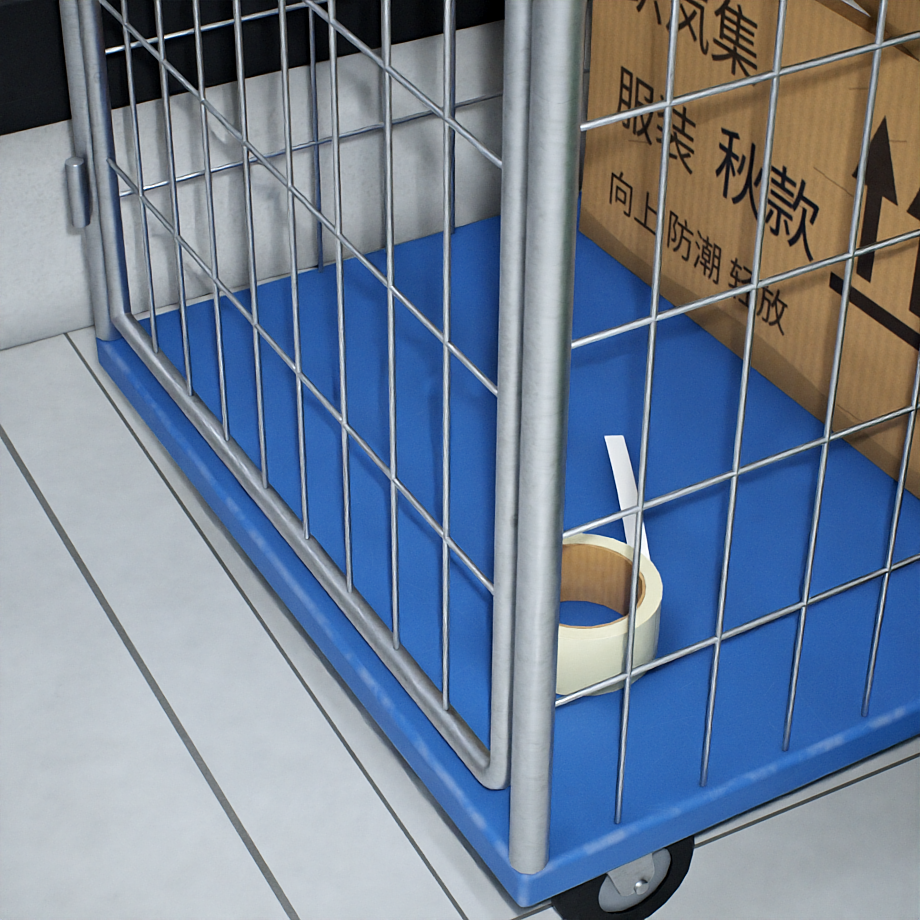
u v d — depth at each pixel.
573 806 1.235
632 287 1.671
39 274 1.872
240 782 1.484
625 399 1.553
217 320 1.388
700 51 1.517
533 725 1.126
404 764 1.499
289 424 1.526
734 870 1.423
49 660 1.581
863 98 1.378
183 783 1.483
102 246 1.559
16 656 1.584
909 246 1.386
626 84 1.614
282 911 1.393
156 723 1.529
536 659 1.098
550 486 1.032
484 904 1.398
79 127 1.501
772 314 1.542
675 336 1.617
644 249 1.662
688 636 1.351
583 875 1.220
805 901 1.402
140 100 1.792
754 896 1.405
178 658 1.583
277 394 1.555
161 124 1.849
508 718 1.161
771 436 1.518
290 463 1.490
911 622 1.363
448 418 1.118
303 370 1.579
